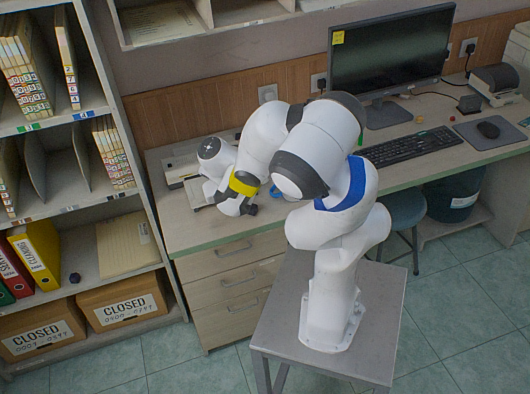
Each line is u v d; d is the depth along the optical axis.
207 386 1.877
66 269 1.802
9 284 1.644
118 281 1.875
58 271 1.766
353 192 0.797
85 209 1.936
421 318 2.053
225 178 1.133
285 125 0.819
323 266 1.139
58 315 1.816
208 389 1.868
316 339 1.217
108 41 1.555
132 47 1.276
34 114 1.267
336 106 0.785
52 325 1.844
